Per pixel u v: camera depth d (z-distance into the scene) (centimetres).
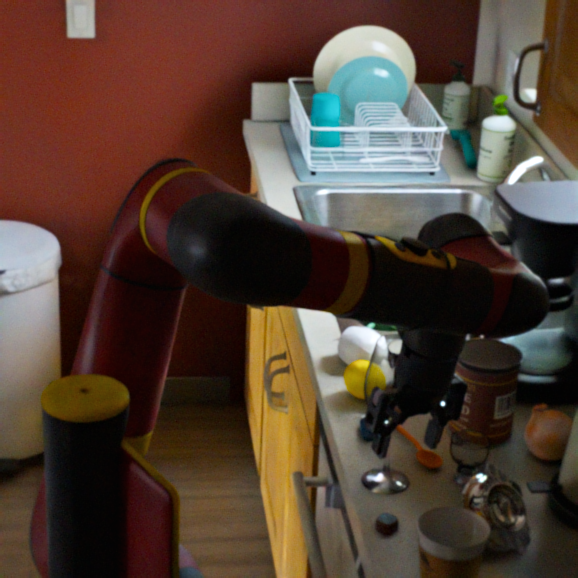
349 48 343.8
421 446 210.0
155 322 152.1
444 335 173.3
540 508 198.4
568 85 195.7
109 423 128.9
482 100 361.7
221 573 333.9
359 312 144.6
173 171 146.0
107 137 374.5
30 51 362.7
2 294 350.8
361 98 343.9
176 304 154.0
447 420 185.6
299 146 342.5
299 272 137.3
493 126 319.4
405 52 346.9
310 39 369.4
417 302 147.3
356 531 194.6
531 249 219.2
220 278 135.2
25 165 375.2
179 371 405.8
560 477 197.6
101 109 371.1
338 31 369.3
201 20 364.2
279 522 308.2
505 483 189.8
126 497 131.5
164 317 152.8
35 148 373.6
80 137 373.7
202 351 403.9
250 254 134.4
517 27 336.9
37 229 368.9
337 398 226.0
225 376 408.1
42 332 363.2
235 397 411.3
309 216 299.4
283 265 136.1
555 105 200.6
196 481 370.9
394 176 324.9
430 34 372.3
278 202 307.2
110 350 151.4
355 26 369.2
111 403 129.2
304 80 373.8
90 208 382.2
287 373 290.9
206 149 378.8
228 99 373.7
